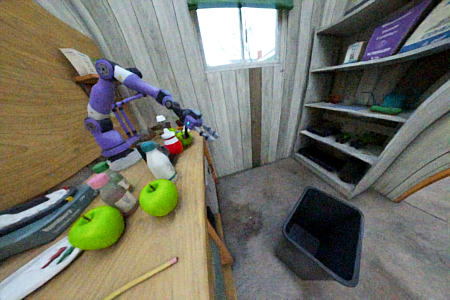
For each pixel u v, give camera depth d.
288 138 1.471
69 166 0.345
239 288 0.593
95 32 0.534
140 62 0.689
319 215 0.656
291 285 0.566
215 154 1.298
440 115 0.548
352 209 0.483
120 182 0.260
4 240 0.163
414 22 0.477
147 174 0.364
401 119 0.517
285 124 1.332
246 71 0.914
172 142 0.425
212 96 0.956
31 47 0.320
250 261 0.708
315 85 1.086
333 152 1.342
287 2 0.640
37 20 0.352
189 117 0.345
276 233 0.837
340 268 0.366
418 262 0.537
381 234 0.667
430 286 0.481
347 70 0.945
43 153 0.286
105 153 0.375
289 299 0.517
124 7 0.517
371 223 0.741
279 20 0.775
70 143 0.362
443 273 0.509
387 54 0.555
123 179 0.271
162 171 0.266
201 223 0.196
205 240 0.174
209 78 0.873
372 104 0.842
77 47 0.436
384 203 0.839
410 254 0.563
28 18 0.338
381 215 0.768
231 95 0.993
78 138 0.395
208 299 0.112
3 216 0.197
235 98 1.017
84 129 0.427
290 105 1.207
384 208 0.806
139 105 0.833
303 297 0.513
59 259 0.152
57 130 0.327
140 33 0.602
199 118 0.372
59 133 0.332
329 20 0.815
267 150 1.486
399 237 0.632
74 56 0.377
